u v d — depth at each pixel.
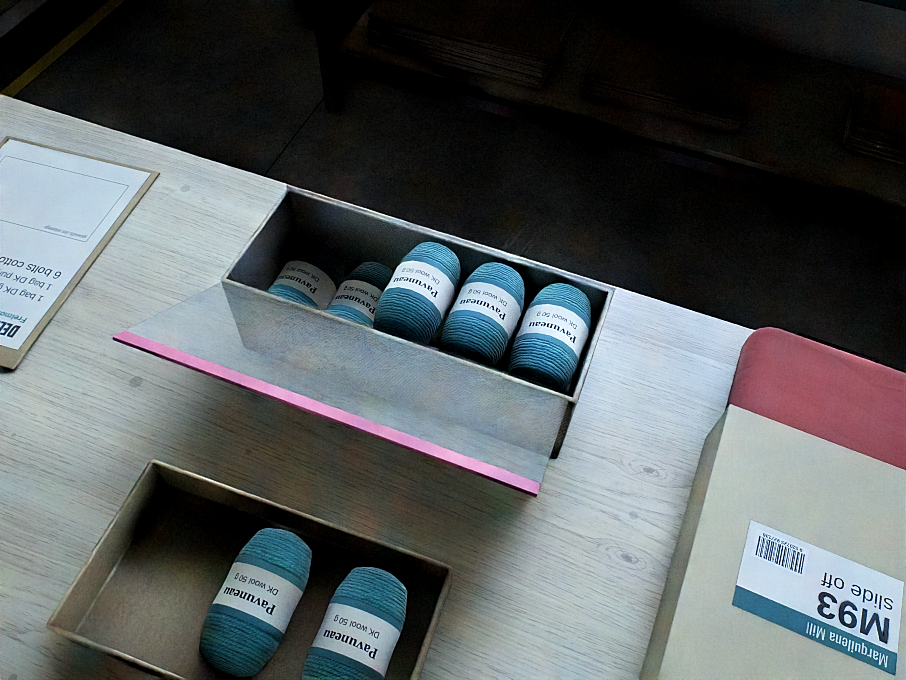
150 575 0.668
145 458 0.736
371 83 2.504
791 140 2.112
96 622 0.643
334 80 2.325
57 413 0.761
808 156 2.076
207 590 0.662
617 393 0.798
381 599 0.602
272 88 2.471
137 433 0.751
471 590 0.674
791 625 0.594
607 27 2.283
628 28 2.262
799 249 2.142
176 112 2.385
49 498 0.709
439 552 0.693
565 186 2.255
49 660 0.628
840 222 2.209
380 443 0.754
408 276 0.711
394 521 0.708
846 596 0.609
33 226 0.897
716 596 0.605
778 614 0.599
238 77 2.497
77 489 0.715
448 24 2.185
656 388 0.803
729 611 0.599
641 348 0.832
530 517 0.715
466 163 2.298
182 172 0.965
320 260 0.800
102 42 2.580
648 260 2.098
